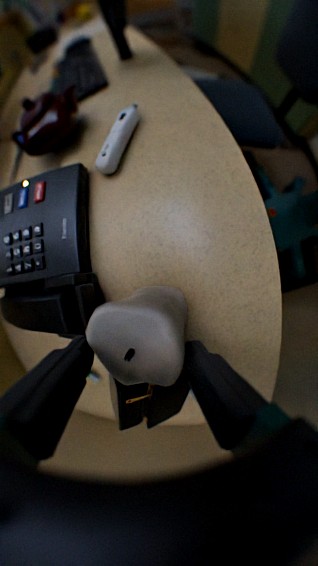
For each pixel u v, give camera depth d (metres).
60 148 0.109
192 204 0.112
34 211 0.099
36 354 0.219
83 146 0.106
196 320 0.138
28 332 0.206
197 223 0.116
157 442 0.166
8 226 0.093
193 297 0.133
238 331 0.133
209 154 0.095
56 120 0.059
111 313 0.066
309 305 0.418
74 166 0.096
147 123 0.091
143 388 0.106
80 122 0.094
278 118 0.187
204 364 0.065
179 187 0.109
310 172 0.491
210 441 0.147
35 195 0.092
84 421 0.221
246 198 0.101
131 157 0.106
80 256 0.123
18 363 0.253
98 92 0.073
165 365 0.073
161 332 0.071
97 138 0.102
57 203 0.103
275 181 0.589
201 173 0.102
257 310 0.125
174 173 0.106
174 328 0.071
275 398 0.175
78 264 0.123
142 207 0.120
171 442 0.162
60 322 0.098
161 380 0.073
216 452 0.126
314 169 0.471
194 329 0.140
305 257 0.672
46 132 0.066
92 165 0.113
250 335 0.132
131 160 0.107
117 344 0.079
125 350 0.082
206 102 0.071
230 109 0.201
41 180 0.091
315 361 0.196
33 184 0.089
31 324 0.102
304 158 0.467
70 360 0.052
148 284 0.137
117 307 0.067
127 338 0.076
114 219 0.126
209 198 0.108
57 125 0.065
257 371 0.141
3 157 0.120
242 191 0.100
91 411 0.234
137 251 0.131
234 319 0.131
